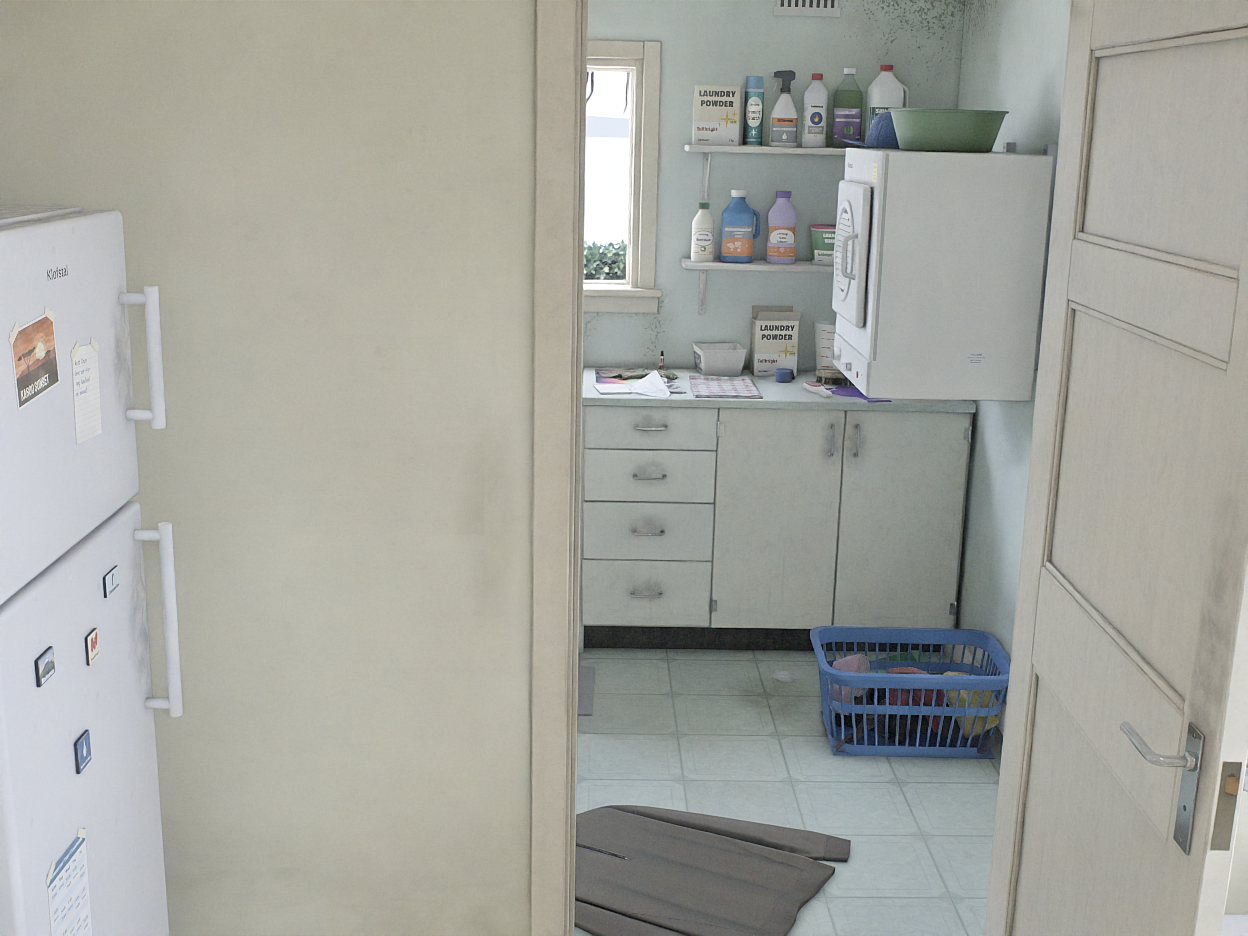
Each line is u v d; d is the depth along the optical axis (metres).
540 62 2.287
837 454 4.603
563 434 2.438
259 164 2.334
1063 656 2.269
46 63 2.288
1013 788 2.532
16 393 1.812
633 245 4.995
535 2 2.280
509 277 2.387
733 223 4.843
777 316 4.918
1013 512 4.177
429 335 2.408
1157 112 1.943
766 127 4.904
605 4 4.795
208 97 2.306
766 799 3.762
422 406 2.438
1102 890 2.095
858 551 4.685
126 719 2.272
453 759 2.599
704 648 4.832
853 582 4.711
